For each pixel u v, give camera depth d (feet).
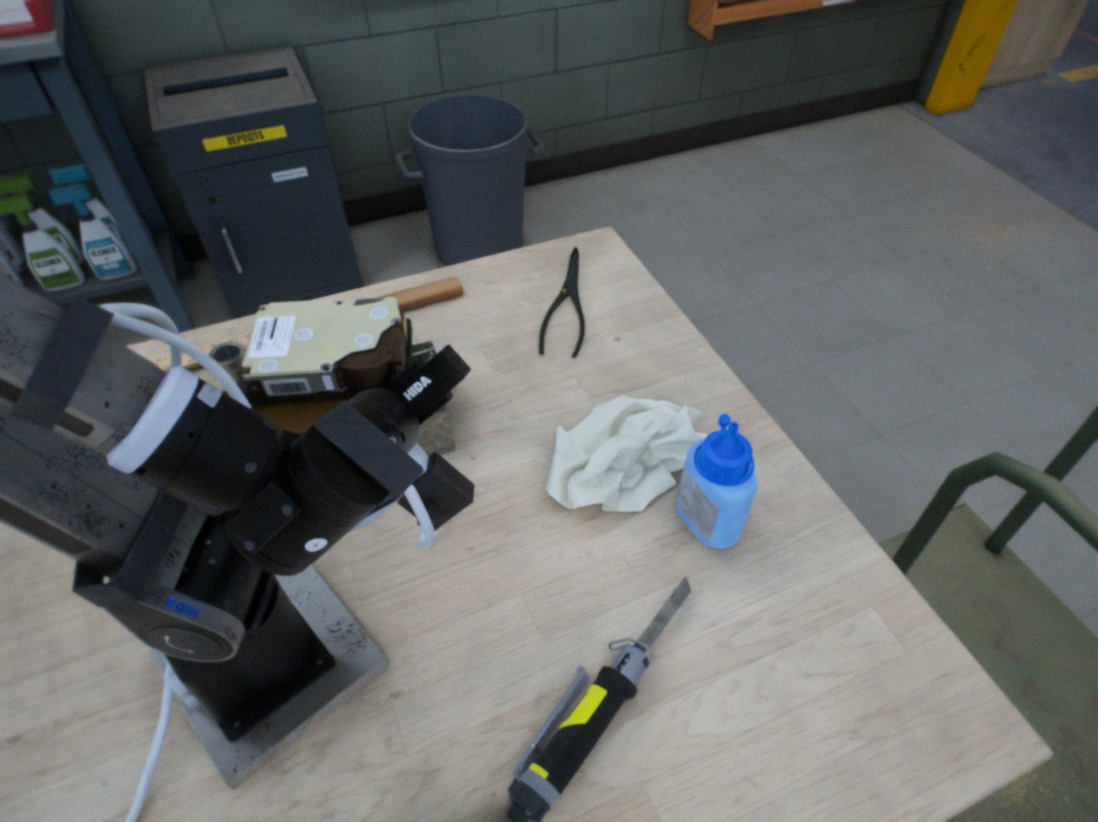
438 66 7.654
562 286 3.004
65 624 2.007
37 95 5.035
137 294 7.616
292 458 1.265
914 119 10.516
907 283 7.975
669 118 9.323
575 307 2.915
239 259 6.878
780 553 2.198
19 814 1.696
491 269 3.094
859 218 8.800
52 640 1.976
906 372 7.052
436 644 1.988
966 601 4.513
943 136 10.195
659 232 8.530
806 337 7.361
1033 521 5.929
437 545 2.195
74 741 1.805
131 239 5.989
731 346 7.252
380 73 7.459
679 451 2.348
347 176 8.073
